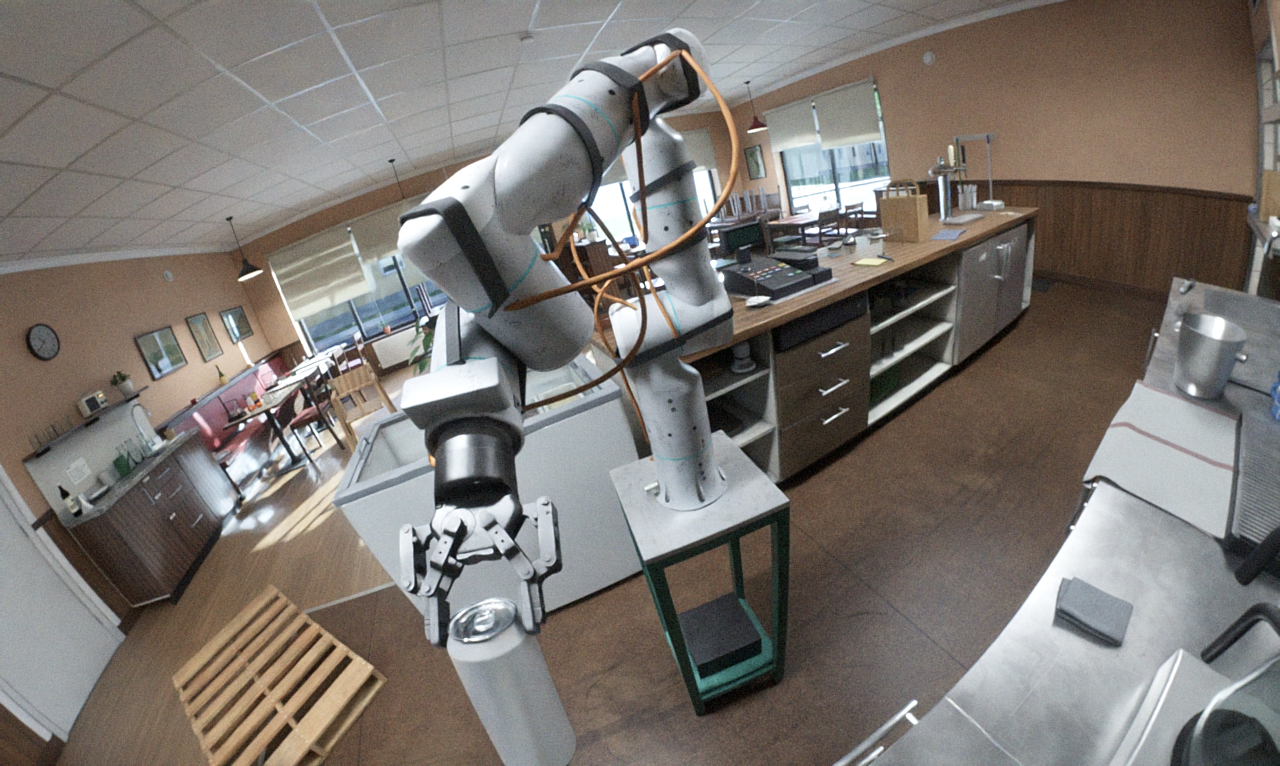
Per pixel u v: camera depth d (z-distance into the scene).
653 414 0.718
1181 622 0.180
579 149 0.365
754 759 0.837
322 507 2.699
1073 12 1.590
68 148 0.949
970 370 2.148
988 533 1.186
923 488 1.521
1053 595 0.317
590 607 1.508
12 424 1.147
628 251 5.616
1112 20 1.329
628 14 2.342
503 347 0.425
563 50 2.753
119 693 1.078
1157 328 1.643
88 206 1.485
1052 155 2.424
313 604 1.754
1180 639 0.168
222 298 4.228
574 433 1.285
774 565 0.804
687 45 0.414
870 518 1.496
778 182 6.284
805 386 1.592
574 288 0.356
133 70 0.883
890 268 1.596
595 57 3.072
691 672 0.876
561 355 0.421
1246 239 0.986
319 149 2.968
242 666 1.362
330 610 1.703
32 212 1.069
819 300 1.461
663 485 0.796
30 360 1.374
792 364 1.529
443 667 1.342
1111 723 0.162
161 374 2.820
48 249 1.494
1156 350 0.555
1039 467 1.319
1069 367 1.774
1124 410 0.482
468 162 5.535
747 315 1.496
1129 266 2.073
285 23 1.228
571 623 1.453
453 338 0.386
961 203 2.507
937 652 0.909
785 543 0.761
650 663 1.222
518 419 0.378
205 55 1.108
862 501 1.593
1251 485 0.193
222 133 1.838
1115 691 0.184
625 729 1.018
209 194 2.598
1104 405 1.399
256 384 4.384
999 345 2.270
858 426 1.822
